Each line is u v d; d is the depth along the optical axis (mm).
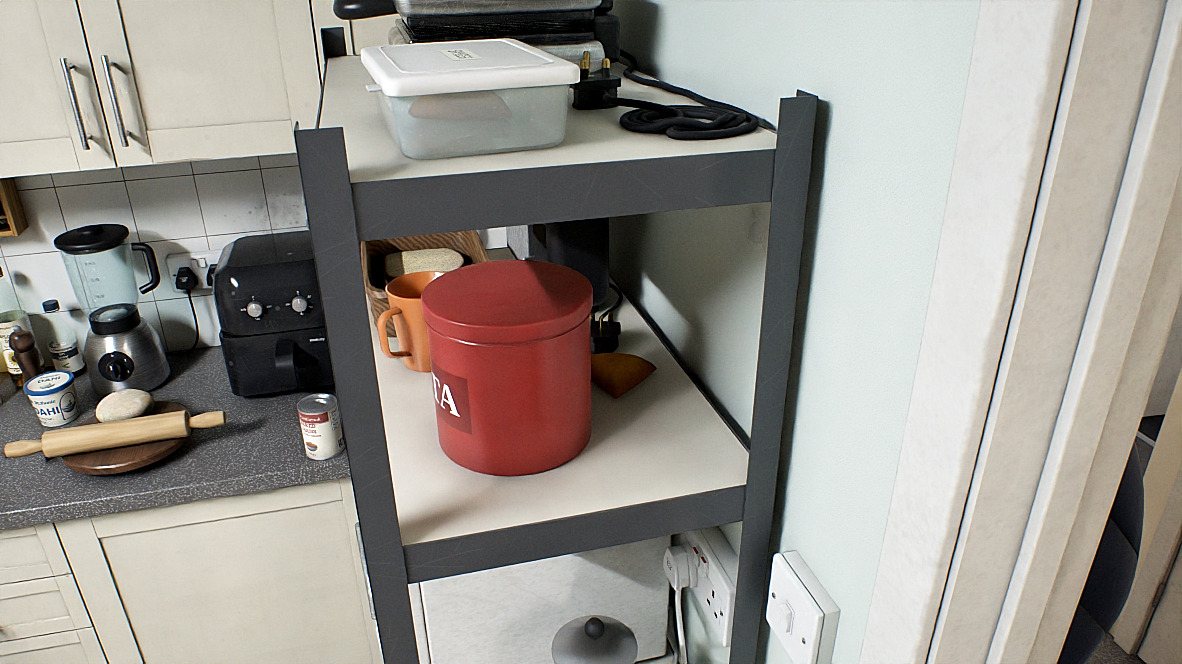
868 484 654
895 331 594
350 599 1782
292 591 1734
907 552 586
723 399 930
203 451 1637
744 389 870
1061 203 443
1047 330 481
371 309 1068
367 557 696
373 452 655
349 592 1774
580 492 772
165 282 1962
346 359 615
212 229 1940
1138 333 503
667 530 775
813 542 759
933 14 509
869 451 647
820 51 642
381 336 933
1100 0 396
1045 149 433
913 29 530
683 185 629
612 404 915
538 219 610
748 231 812
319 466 1590
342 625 1807
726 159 629
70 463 1534
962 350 502
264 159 1904
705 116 737
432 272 1008
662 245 1066
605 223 1070
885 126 574
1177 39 404
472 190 588
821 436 720
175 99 1525
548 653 1094
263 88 1558
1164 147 431
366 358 619
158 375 1860
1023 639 592
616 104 751
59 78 1453
